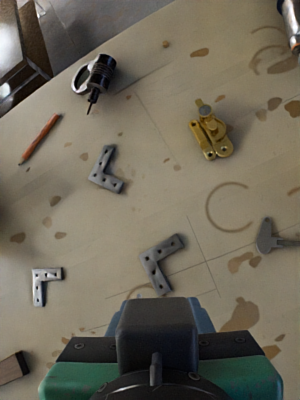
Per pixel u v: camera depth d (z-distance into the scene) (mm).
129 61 400
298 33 263
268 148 297
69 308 357
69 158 407
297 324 251
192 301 154
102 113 399
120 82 398
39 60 1570
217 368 73
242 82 323
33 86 1535
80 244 369
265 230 279
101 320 336
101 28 1641
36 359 363
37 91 471
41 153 433
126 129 376
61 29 1807
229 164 311
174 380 59
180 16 381
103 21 1650
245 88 320
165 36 383
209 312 288
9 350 386
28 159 443
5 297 407
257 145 302
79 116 416
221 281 290
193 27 368
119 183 357
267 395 63
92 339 98
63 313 360
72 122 419
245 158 305
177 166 336
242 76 325
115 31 1585
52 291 373
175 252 316
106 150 376
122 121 382
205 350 85
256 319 268
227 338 92
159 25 392
